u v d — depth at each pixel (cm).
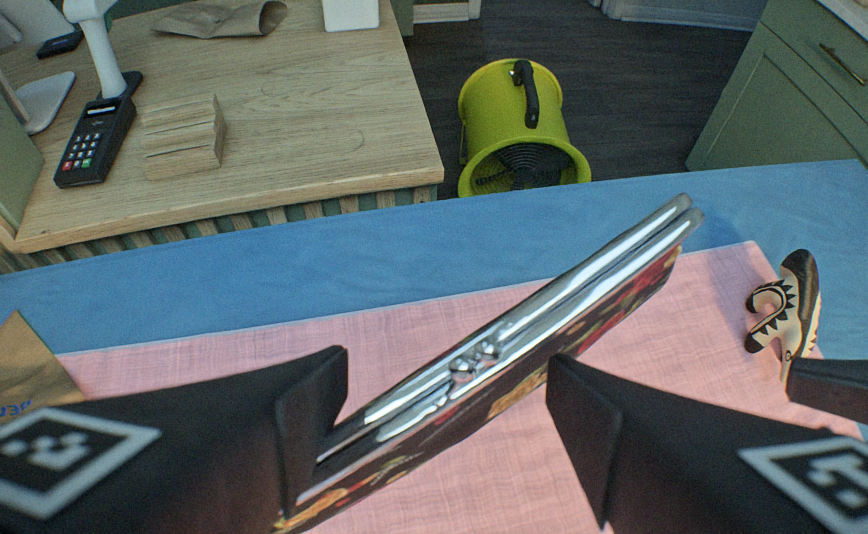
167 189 54.5
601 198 55.9
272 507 6.2
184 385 6.3
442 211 53.3
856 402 7.2
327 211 64.3
